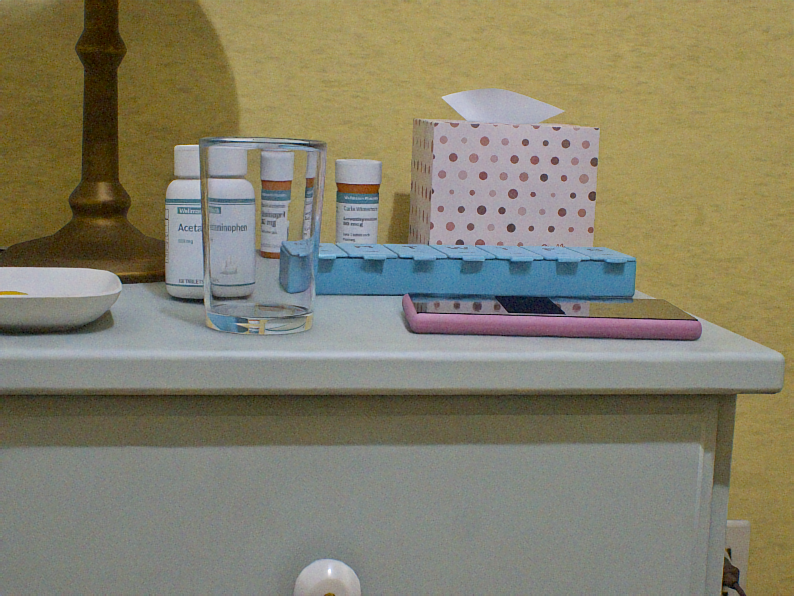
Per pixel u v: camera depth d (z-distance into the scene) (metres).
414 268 0.817
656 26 1.091
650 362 0.664
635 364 0.663
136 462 0.643
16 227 1.032
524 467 0.676
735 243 1.131
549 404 0.676
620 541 0.691
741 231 1.130
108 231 0.860
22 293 0.698
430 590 0.678
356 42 1.053
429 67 1.066
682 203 1.118
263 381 0.633
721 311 1.138
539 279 0.834
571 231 0.934
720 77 1.107
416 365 0.645
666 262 1.123
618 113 1.097
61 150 1.029
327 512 0.663
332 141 1.062
